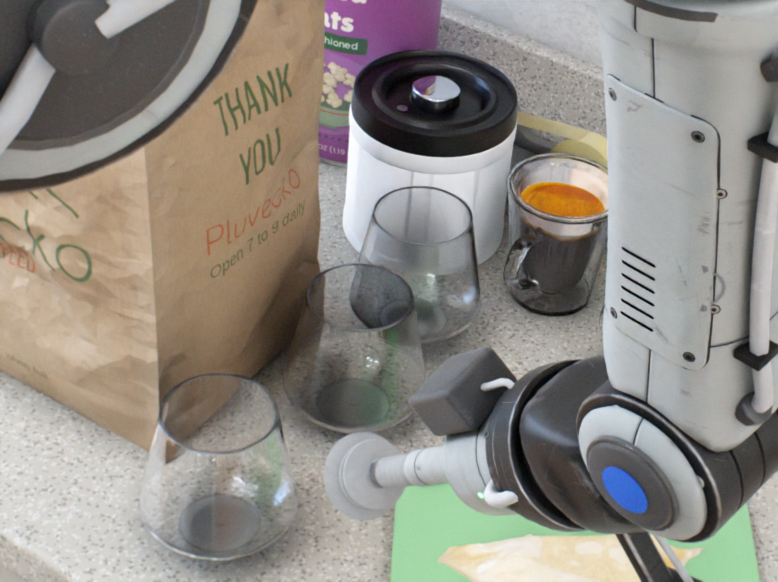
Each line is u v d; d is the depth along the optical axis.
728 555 1.021
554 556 0.982
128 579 0.955
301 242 1.082
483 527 1.015
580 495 0.619
